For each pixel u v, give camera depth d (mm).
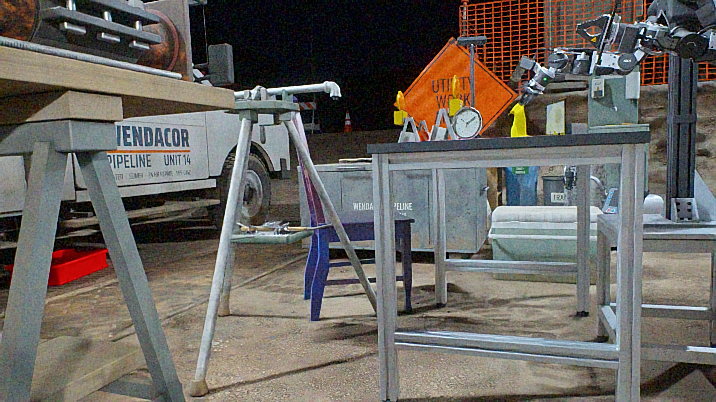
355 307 2373
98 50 786
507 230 2734
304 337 2002
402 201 3224
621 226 1178
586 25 1373
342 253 3716
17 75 586
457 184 3085
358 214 2448
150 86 784
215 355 1851
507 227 2731
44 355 992
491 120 5083
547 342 1288
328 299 2526
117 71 723
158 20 834
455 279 2829
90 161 749
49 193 682
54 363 949
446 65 5194
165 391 901
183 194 5082
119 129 3337
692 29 1359
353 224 2154
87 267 3339
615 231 1507
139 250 4189
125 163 3385
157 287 2889
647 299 2328
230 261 2210
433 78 5247
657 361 1654
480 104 5107
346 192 3358
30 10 673
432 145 1292
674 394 1430
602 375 1567
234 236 1870
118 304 2551
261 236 1828
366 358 1770
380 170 1365
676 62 1497
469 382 1555
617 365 1213
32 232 665
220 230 4783
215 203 4184
